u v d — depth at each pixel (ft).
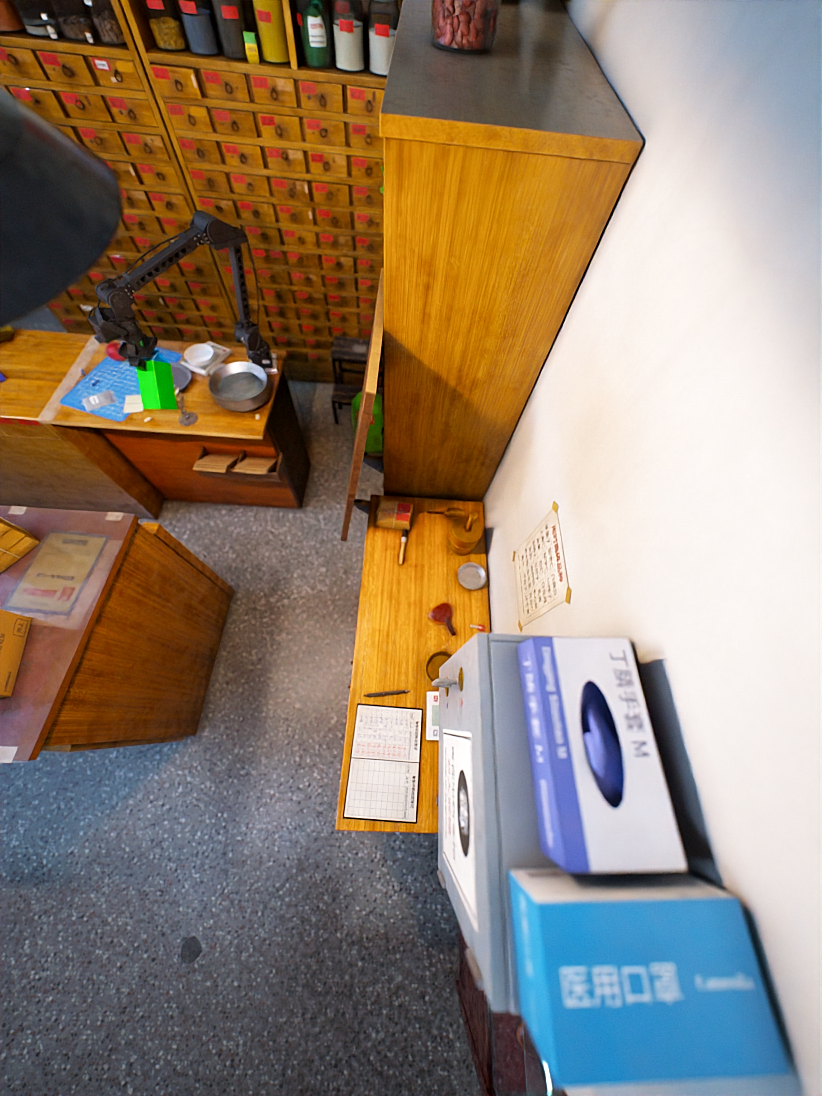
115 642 4.059
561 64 2.365
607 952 1.032
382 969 4.890
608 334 2.115
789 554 1.070
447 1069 4.541
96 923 4.908
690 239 1.533
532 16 2.883
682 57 1.652
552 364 2.898
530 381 3.199
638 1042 0.959
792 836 1.015
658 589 1.586
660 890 1.156
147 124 5.483
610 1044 0.954
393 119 1.828
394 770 3.428
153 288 7.609
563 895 1.120
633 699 1.406
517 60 2.342
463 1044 4.641
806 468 1.040
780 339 1.136
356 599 7.105
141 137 5.591
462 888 1.647
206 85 5.121
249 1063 4.460
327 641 6.721
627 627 1.776
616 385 2.001
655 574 1.610
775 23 1.219
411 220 2.204
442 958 4.974
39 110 5.369
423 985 4.849
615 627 1.871
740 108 1.333
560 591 2.496
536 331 2.793
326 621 6.881
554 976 1.004
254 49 4.866
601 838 1.206
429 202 2.125
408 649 3.953
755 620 1.157
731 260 1.329
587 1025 0.967
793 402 1.086
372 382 2.542
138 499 6.987
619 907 1.077
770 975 1.047
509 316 2.698
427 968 4.922
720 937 1.062
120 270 7.309
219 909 5.046
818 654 0.981
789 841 1.021
